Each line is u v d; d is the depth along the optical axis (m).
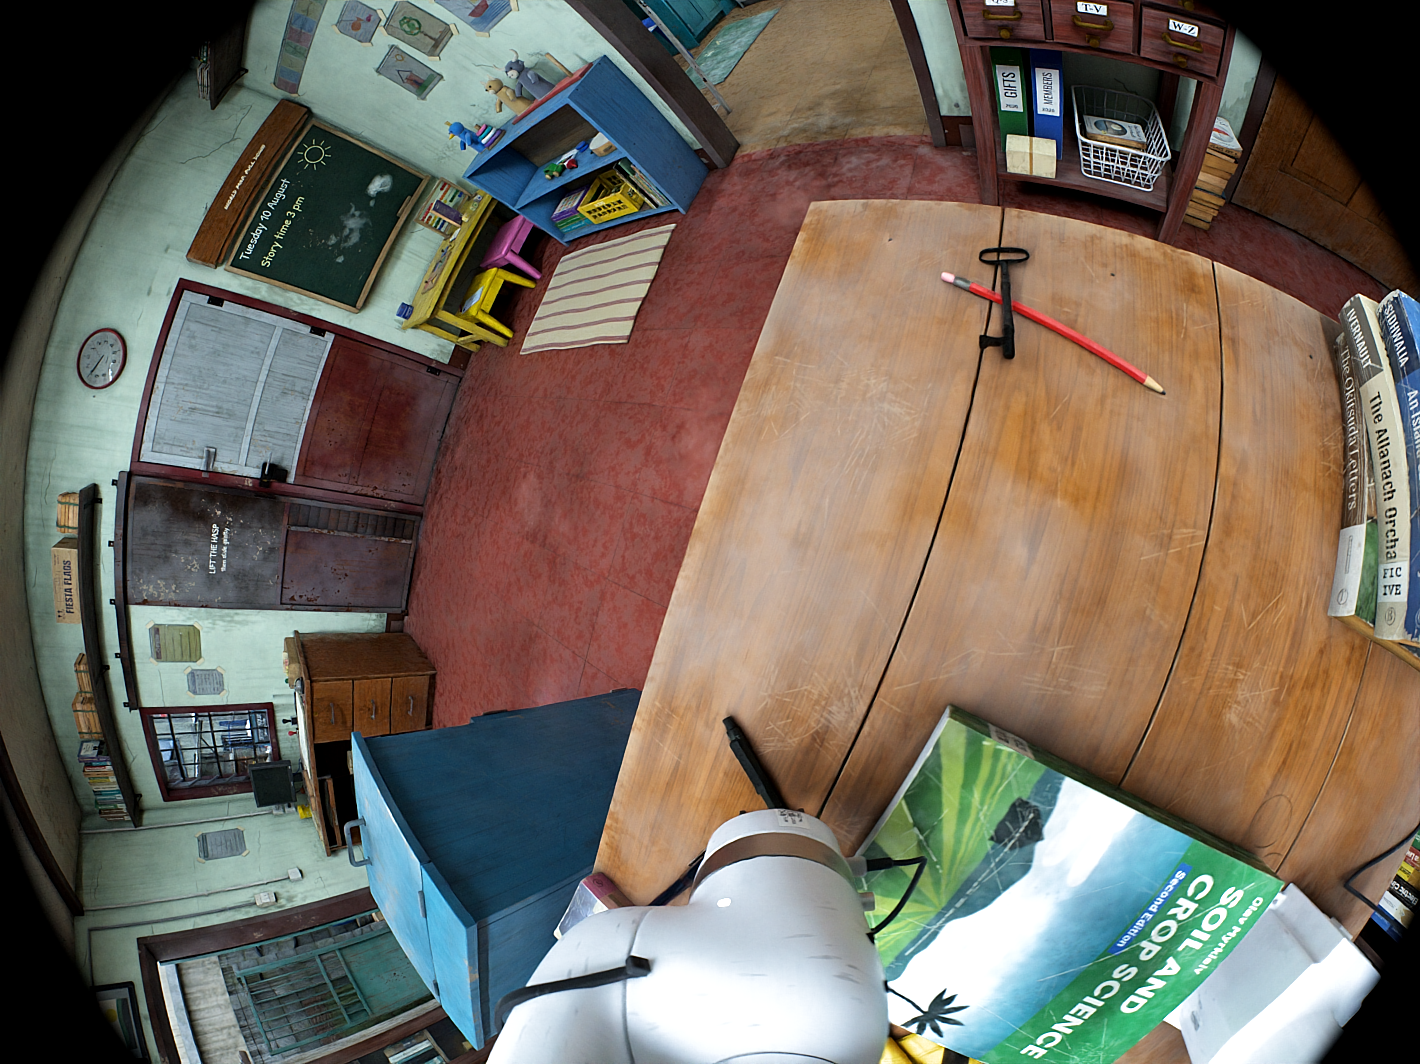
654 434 1.332
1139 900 0.134
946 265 0.241
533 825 0.485
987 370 0.232
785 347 0.305
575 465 1.517
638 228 1.485
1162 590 0.176
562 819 0.519
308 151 0.756
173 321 0.664
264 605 1.507
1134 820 0.146
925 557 0.253
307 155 0.766
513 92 0.786
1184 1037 0.085
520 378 1.792
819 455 0.289
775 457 0.306
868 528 0.271
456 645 1.938
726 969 0.094
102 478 0.577
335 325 1.401
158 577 0.937
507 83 0.805
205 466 1.068
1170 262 0.151
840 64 1.011
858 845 0.259
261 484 1.363
